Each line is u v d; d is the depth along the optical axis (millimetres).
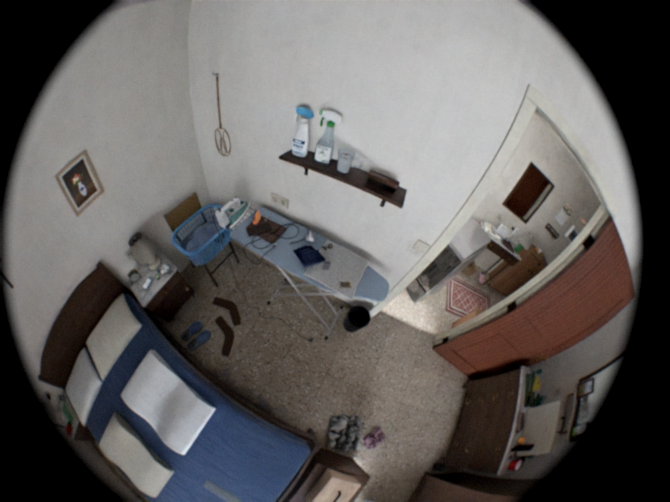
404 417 1196
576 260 382
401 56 431
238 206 1193
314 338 1626
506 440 404
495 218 1868
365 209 1017
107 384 519
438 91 466
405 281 1227
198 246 1349
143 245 992
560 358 524
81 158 395
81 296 583
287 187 1170
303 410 1202
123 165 733
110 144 564
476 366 1287
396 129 658
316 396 1295
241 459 571
